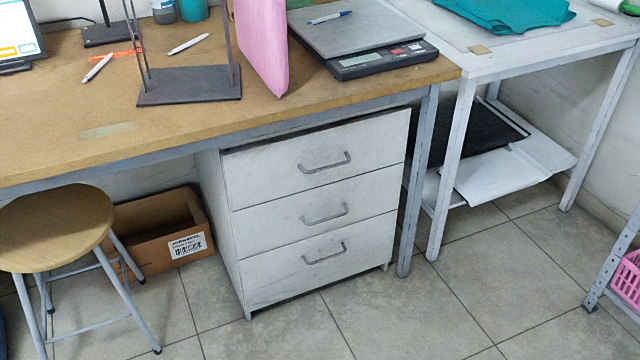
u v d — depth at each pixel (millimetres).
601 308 1593
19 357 1460
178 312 1579
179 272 1702
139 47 1248
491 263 1734
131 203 1738
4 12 1142
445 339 1507
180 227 1856
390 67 1149
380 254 1607
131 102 1056
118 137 959
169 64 1187
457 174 1696
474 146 1799
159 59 1207
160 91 1077
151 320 1556
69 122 998
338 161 1280
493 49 1319
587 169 1892
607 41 1369
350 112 1156
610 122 1746
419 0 1578
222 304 1602
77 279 1678
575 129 1893
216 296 1626
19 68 1152
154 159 1014
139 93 1071
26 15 1159
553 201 1977
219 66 1165
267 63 1018
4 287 1652
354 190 1371
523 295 1631
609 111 1636
